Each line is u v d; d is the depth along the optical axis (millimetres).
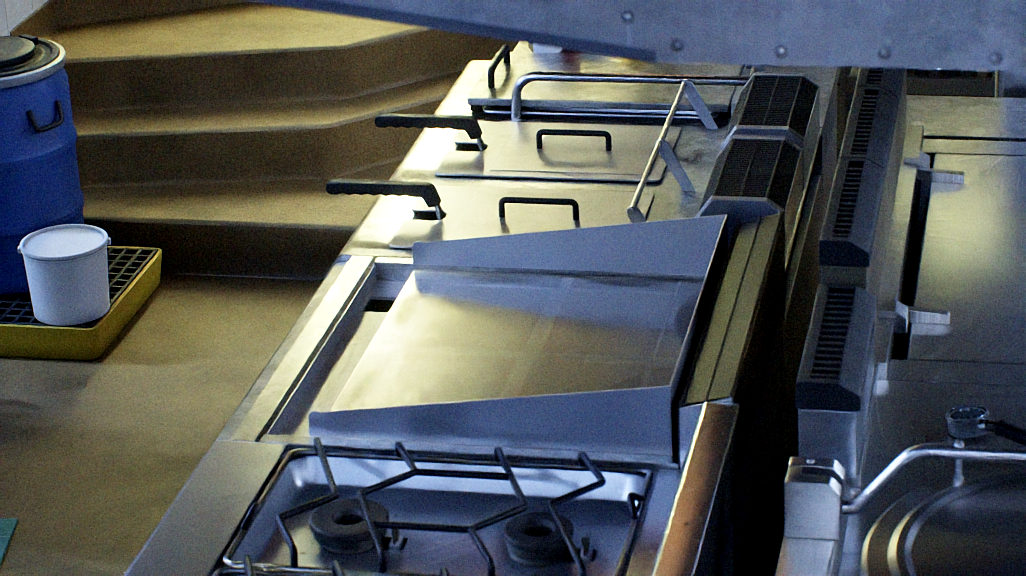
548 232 4802
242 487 4058
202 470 4118
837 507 3744
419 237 4988
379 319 4742
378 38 7630
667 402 4064
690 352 4274
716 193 5021
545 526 3951
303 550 3983
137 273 7008
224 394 6503
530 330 4594
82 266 6641
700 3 2615
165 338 6843
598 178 5247
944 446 3716
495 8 2661
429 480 4142
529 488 4111
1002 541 3536
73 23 7881
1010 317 4539
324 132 7414
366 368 4473
